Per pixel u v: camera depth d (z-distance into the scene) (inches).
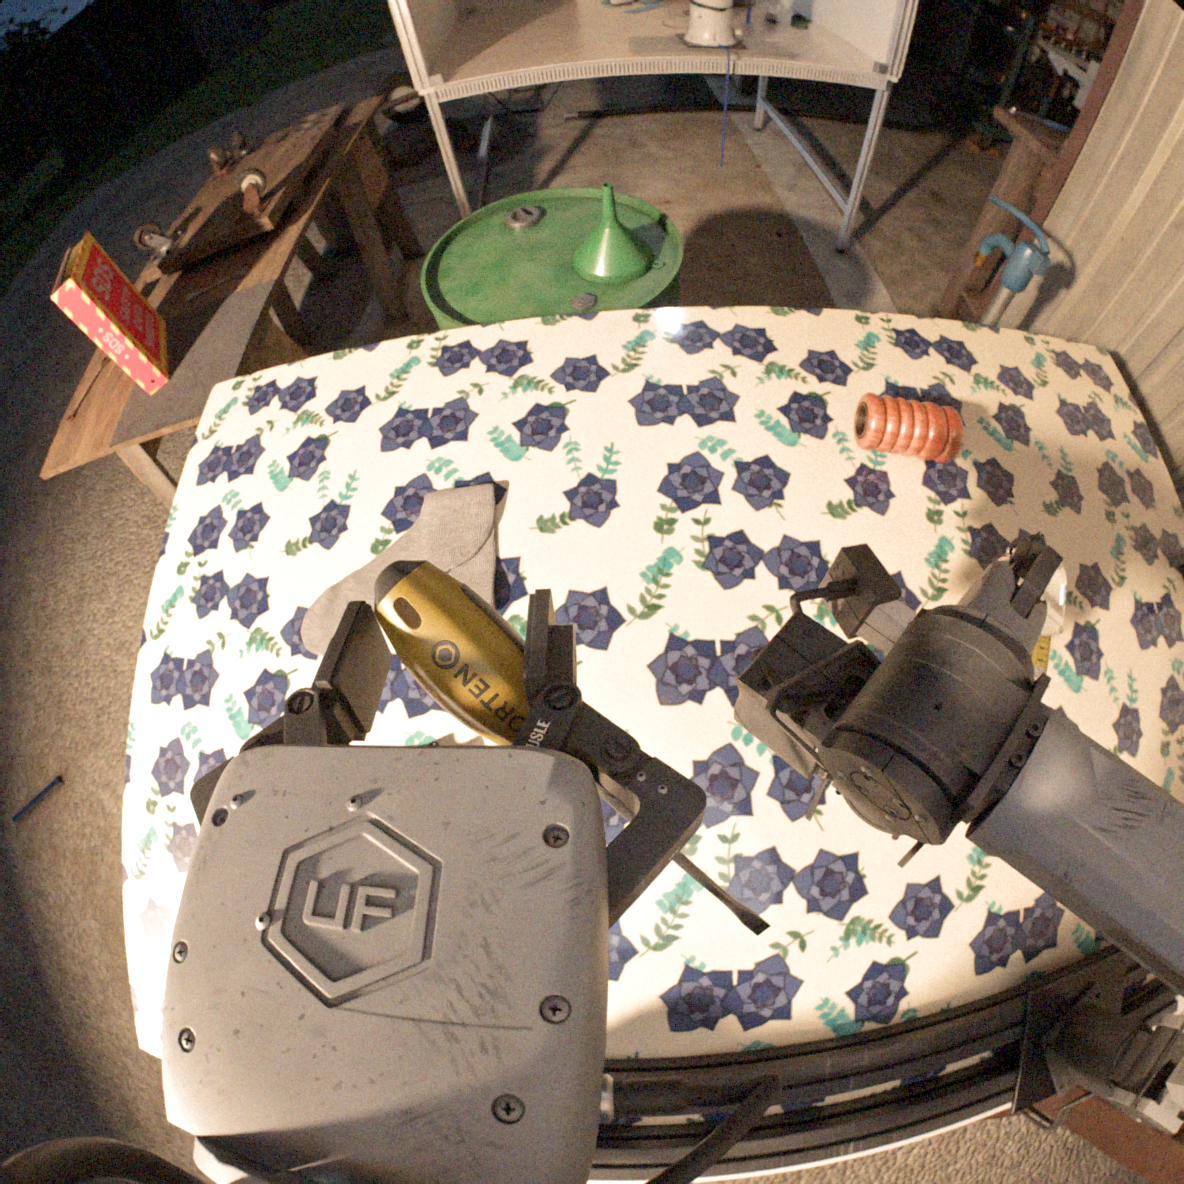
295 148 40.49
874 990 13.99
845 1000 14.02
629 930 15.73
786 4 54.39
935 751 5.53
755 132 85.83
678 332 23.61
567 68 42.43
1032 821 4.77
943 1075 12.15
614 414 22.25
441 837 4.00
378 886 3.69
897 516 19.61
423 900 3.59
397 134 99.56
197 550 22.27
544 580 20.03
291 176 37.39
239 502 22.88
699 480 20.84
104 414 32.98
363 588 20.42
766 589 19.14
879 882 15.32
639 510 20.63
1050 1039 10.45
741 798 16.85
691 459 21.19
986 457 20.16
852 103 92.85
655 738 17.80
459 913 3.52
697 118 89.23
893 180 78.01
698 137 85.51
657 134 86.79
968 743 5.49
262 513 22.48
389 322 71.12
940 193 76.52
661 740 17.75
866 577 11.30
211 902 3.48
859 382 21.92
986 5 54.94
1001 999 12.48
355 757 4.60
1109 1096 6.53
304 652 19.97
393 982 3.11
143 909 16.66
